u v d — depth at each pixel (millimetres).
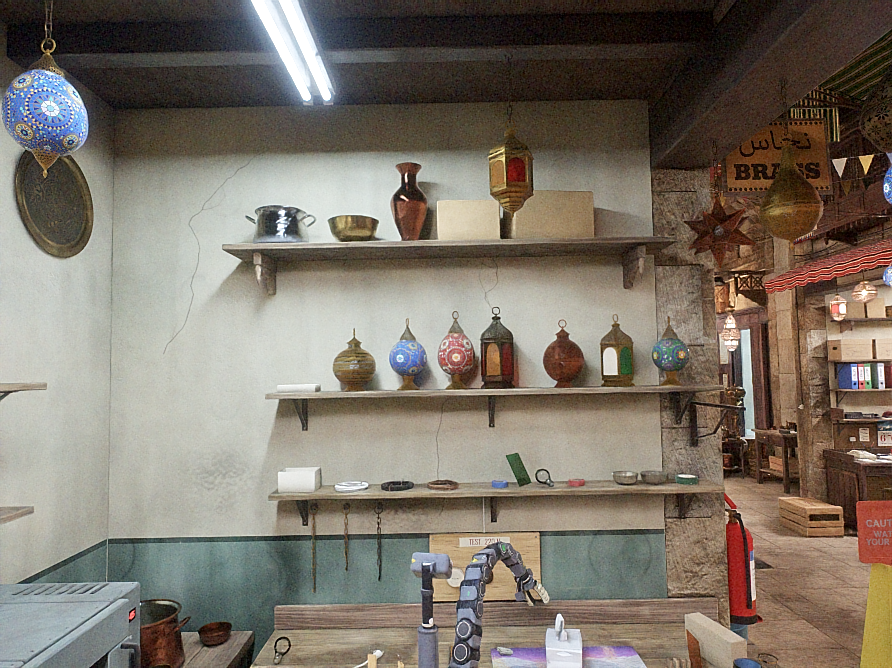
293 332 2346
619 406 2326
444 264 2362
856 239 5964
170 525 2302
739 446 9515
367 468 2314
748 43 1607
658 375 2334
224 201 2379
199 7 1751
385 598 2284
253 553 2295
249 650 2273
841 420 6579
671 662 1866
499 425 2323
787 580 4962
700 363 2338
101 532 2262
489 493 2138
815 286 6641
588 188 2379
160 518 2304
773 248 9717
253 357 2341
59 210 2040
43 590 1560
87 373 2192
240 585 2288
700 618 2035
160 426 2325
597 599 2277
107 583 1604
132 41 1809
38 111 1200
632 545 2294
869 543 2372
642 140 2390
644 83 2268
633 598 2282
